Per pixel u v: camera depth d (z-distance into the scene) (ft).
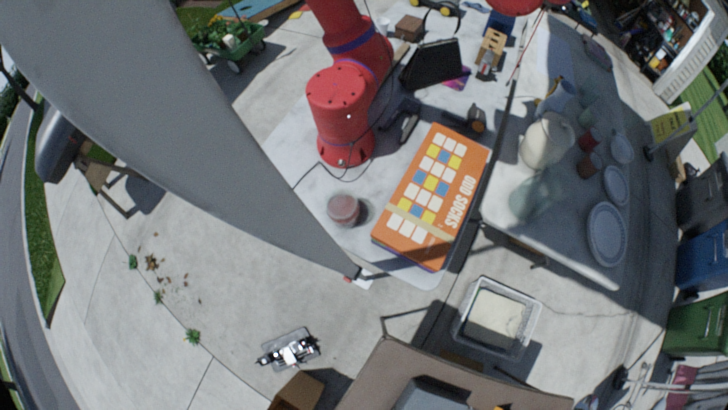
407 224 2.125
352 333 4.179
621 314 3.808
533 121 2.932
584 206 2.505
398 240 2.075
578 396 3.161
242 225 0.296
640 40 6.746
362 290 4.488
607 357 3.425
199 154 0.187
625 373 2.970
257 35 6.136
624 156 2.657
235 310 4.287
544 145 2.300
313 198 2.606
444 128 2.488
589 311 3.997
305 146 2.845
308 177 2.697
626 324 3.666
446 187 2.246
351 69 2.053
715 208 2.469
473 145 2.412
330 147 2.486
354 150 2.538
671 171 5.239
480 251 4.709
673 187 5.076
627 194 2.448
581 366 3.488
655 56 6.185
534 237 2.396
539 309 3.617
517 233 2.424
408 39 3.491
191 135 0.170
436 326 4.194
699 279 2.511
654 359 2.909
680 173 4.785
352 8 1.853
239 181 0.256
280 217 0.387
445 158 2.357
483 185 5.242
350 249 2.406
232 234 4.891
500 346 3.601
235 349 3.969
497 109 3.042
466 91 3.152
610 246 2.211
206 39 6.417
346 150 2.498
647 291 3.887
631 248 4.447
